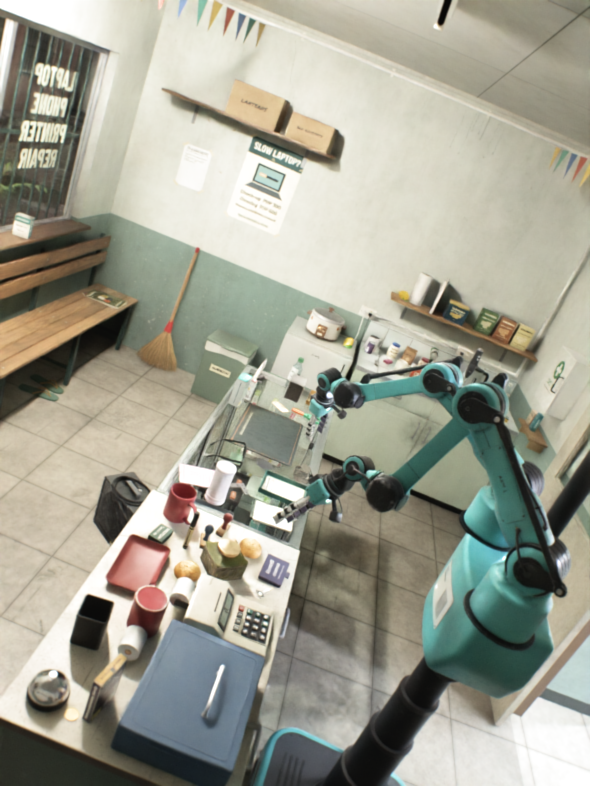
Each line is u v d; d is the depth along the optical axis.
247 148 4.170
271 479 2.190
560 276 4.184
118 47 3.550
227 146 4.183
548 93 2.834
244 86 3.807
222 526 1.819
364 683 2.682
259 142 4.142
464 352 4.457
